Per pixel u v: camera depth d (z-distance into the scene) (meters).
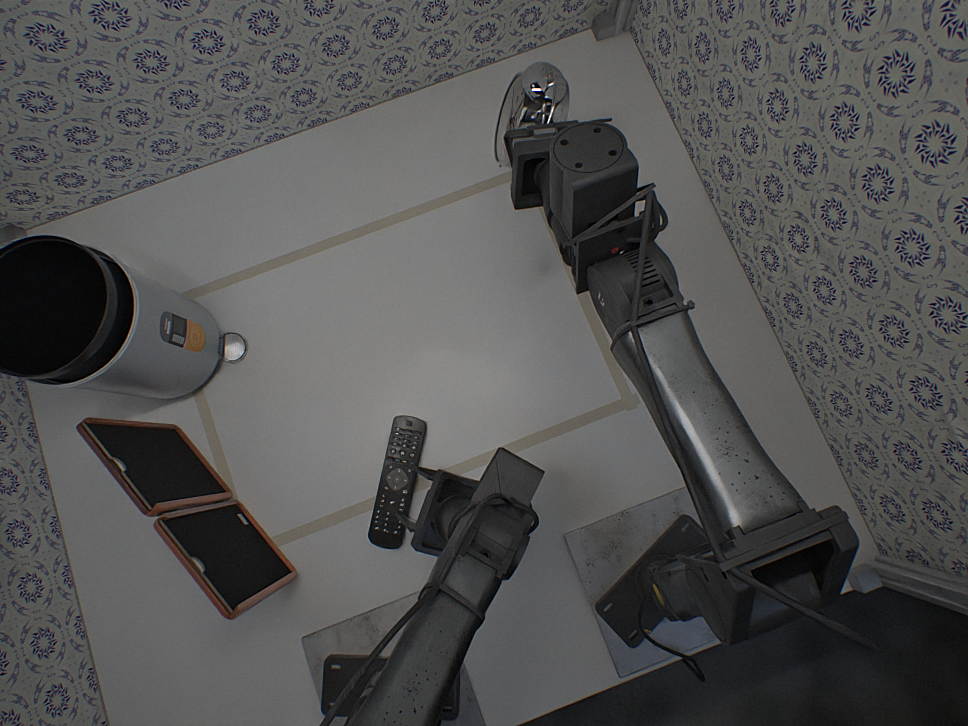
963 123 0.458
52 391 0.845
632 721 1.546
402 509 0.785
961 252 0.501
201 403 0.837
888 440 0.682
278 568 0.761
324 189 0.889
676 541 0.769
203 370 0.797
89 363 0.604
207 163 0.896
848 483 0.794
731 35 0.688
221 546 0.683
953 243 0.505
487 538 0.508
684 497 0.788
